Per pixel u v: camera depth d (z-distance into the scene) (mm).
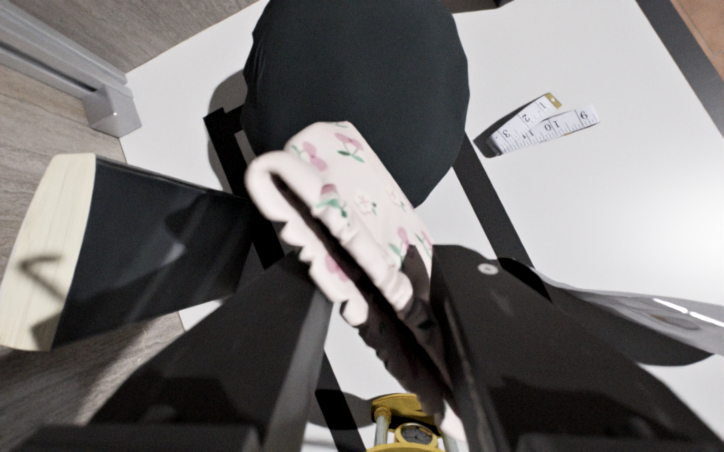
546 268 286
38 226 159
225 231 276
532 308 73
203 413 51
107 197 165
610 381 54
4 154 238
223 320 74
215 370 60
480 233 297
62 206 158
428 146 211
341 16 197
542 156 295
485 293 80
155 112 357
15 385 188
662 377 266
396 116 203
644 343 270
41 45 269
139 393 55
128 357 261
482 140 304
